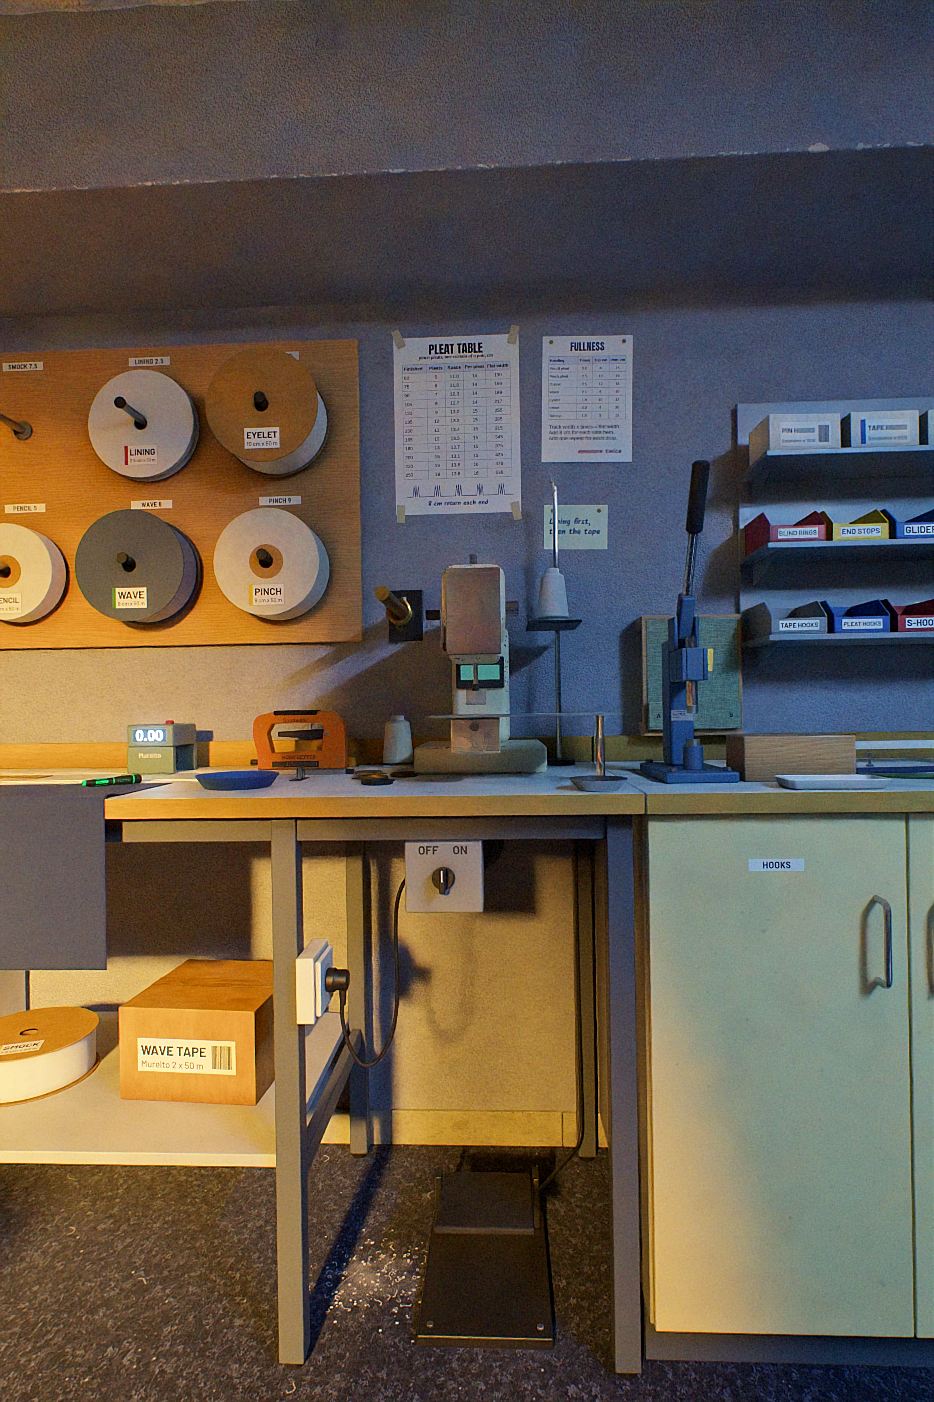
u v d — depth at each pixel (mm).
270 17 1339
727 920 1092
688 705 1258
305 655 1761
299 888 1162
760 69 1296
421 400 1747
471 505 1740
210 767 1718
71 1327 1235
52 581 1689
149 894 1780
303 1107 1164
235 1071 1326
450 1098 1744
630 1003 1119
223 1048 1328
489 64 1320
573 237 1523
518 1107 1736
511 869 1737
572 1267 1350
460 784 1247
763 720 1708
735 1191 1092
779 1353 1148
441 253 1570
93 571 1642
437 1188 1435
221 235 1499
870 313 1696
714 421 1714
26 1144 1216
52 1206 1540
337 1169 1649
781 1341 1147
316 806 1100
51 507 1761
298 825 1152
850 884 1084
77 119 1357
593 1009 1659
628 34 1308
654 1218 1099
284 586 1620
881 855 1081
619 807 1078
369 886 1754
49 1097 1364
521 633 1736
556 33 1314
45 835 1118
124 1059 1351
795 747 1205
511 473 1736
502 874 1738
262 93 1340
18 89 1362
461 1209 1296
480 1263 1337
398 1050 1750
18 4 1347
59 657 1791
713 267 1636
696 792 1081
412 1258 1378
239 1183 1605
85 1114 1304
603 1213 1492
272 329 1765
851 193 1405
